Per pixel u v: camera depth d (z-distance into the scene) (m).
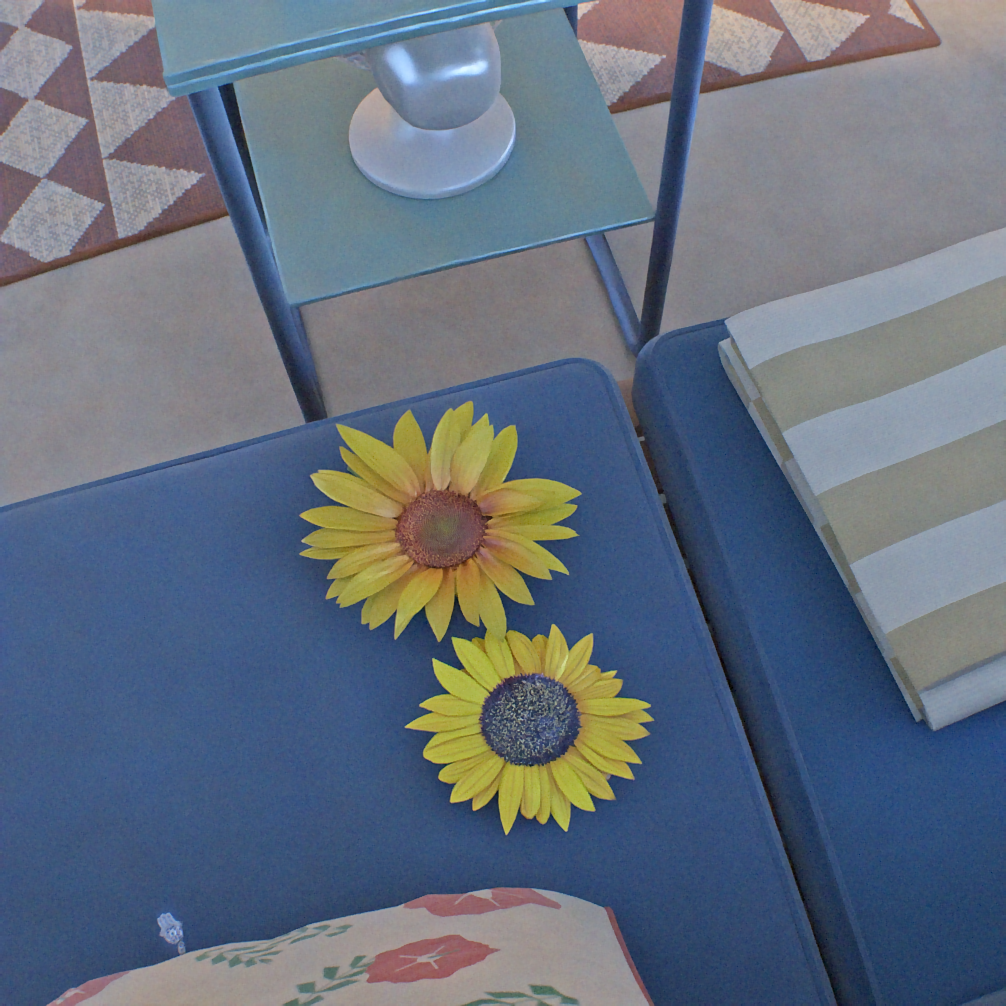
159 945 0.880
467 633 0.964
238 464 1.021
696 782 0.920
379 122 1.216
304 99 1.262
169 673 0.956
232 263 1.552
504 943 0.688
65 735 0.938
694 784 0.920
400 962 0.671
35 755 0.933
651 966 0.870
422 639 0.963
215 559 0.988
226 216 1.578
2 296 1.545
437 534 0.950
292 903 0.894
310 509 0.955
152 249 1.563
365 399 1.479
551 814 0.913
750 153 1.600
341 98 1.261
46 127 1.638
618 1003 0.625
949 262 0.979
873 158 1.597
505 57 1.277
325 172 1.227
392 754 0.933
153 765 0.931
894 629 0.878
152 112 1.640
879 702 0.939
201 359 1.503
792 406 0.936
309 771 0.929
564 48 1.281
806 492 0.956
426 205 1.210
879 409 0.937
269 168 1.231
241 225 1.024
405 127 1.200
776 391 0.941
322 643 0.964
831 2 1.695
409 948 0.692
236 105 1.319
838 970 0.908
